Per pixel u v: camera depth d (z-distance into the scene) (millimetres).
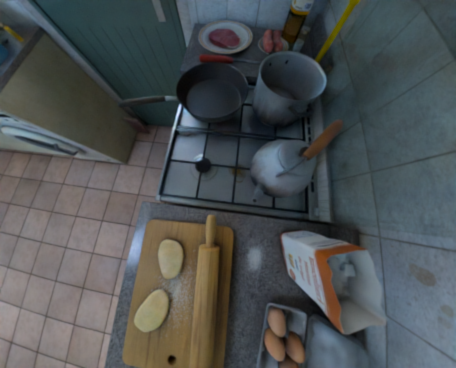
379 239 229
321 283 186
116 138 1179
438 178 162
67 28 599
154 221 327
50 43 639
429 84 175
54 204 1242
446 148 155
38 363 907
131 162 1348
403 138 208
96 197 1258
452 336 124
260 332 281
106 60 764
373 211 246
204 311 234
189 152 434
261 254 323
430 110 174
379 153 246
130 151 1374
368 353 208
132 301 283
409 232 187
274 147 283
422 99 184
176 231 321
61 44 675
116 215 1214
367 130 274
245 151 434
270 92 311
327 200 317
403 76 210
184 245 313
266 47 455
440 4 156
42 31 595
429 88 175
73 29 604
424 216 172
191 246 312
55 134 765
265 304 295
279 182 278
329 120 397
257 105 382
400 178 208
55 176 1315
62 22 573
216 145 440
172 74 824
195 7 501
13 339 945
